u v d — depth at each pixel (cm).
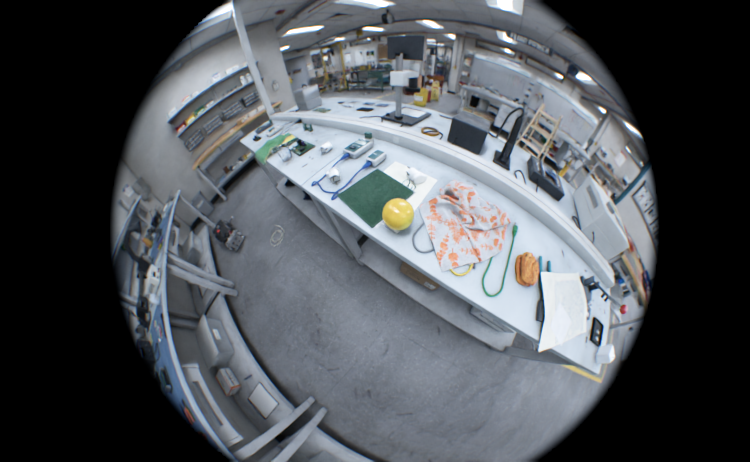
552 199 42.2
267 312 102.8
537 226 36.1
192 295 84.6
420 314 103.5
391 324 100.9
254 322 96.6
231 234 124.5
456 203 36.5
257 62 105.9
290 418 37.1
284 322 99.7
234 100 126.9
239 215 162.6
